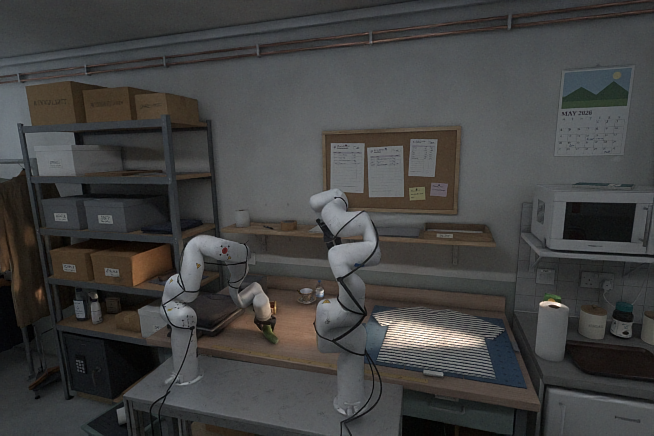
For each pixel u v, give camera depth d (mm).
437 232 1842
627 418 1376
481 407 1391
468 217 2009
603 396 1404
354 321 1147
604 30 1678
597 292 1878
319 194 1413
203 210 2528
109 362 2542
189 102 2247
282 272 2429
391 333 1797
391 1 1867
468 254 2045
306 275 2379
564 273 1908
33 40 2375
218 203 2480
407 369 1508
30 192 2414
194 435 2052
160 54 2403
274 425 1191
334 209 1228
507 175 1911
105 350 2508
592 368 1471
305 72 2134
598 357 1547
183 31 2258
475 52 1851
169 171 2047
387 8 1903
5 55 2708
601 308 1728
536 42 1765
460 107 1919
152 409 1326
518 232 1946
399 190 2083
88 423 2090
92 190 2802
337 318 1132
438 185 2004
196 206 2539
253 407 1274
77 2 1804
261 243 2386
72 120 2241
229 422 1242
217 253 1381
